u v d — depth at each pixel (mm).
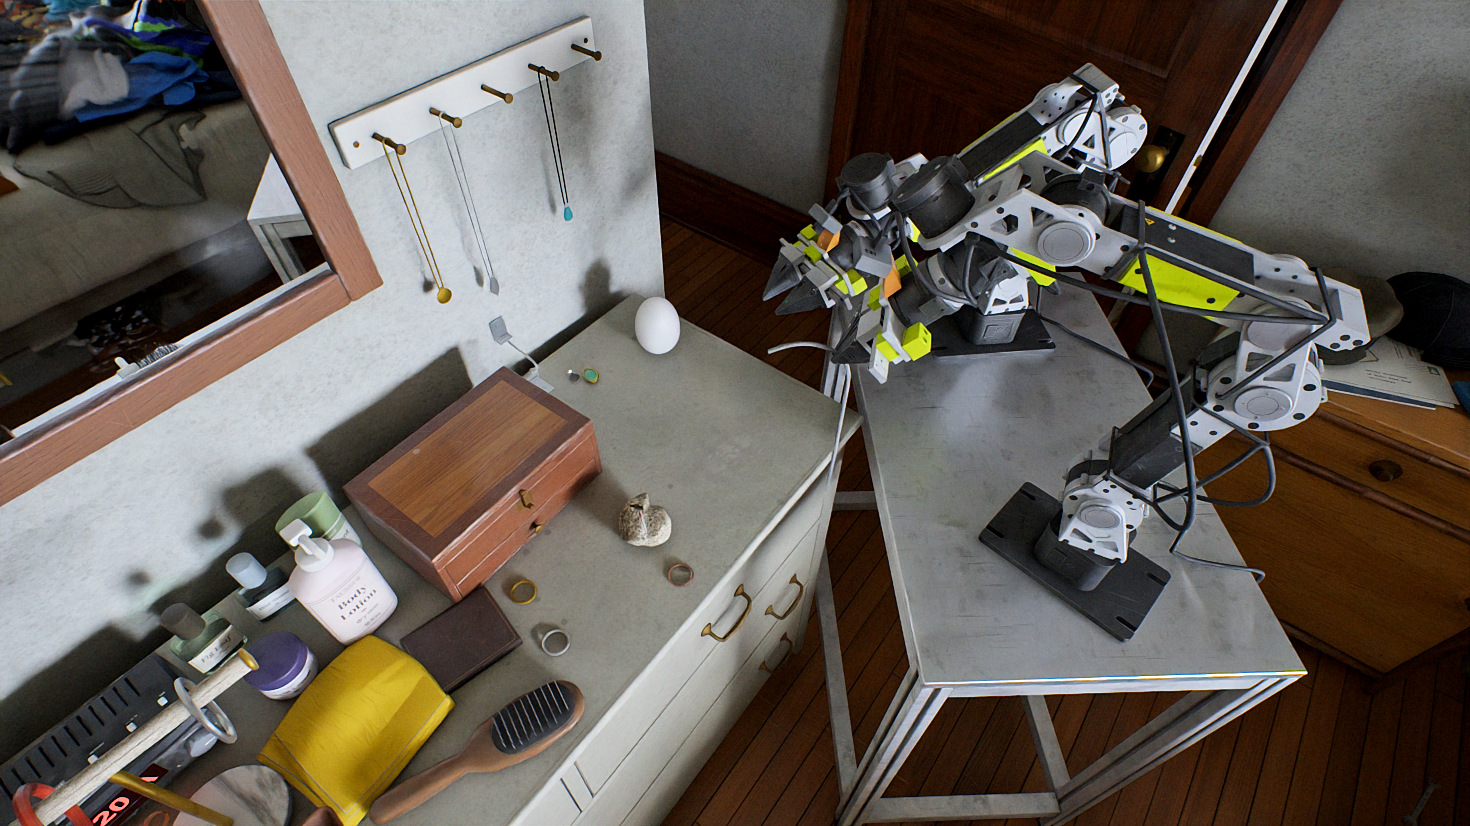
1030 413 1122
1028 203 608
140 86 608
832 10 1985
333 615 799
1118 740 1609
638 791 1133
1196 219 1714
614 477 1022
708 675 1143
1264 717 1645
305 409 898
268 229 747
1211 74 1365
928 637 881
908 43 1874
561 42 931
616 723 889
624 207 1208
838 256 998
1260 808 1522
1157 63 1442
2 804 688
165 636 891
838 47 2040
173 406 745
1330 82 1431
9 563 711
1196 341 1909
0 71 537
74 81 573
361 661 821
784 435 1075
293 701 814
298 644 806
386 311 926
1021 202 610
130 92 604
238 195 709
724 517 979
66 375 663
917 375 1174
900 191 687
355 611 821
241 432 844
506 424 934
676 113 2581
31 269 607
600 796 980
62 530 736
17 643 753
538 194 1041
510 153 966
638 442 1064
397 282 919
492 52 873
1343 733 1623
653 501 995
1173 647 875
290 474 926
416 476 878
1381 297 1404
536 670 839
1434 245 1483
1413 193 1454
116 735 730
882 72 1985
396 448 907
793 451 1055
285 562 929
